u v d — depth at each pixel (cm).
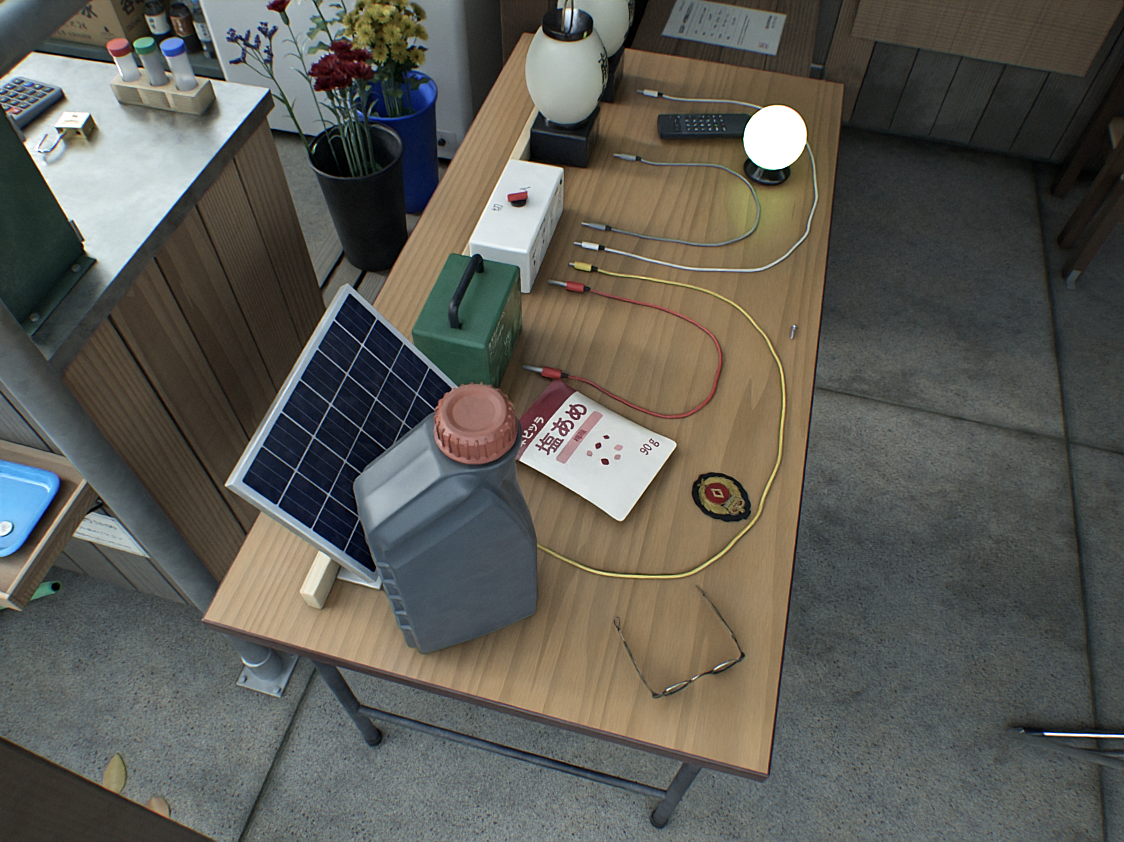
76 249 106.7
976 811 148.1
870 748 154.6
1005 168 257.7
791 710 158.7
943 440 196.2
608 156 142.2
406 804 147.8
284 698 158.5
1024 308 222.1
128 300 109.9
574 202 135.0
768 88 155.2
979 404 202.7
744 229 131.9
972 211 245.2
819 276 126.0
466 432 64.4
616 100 151.9
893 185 251.5
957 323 218.4
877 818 147.4
